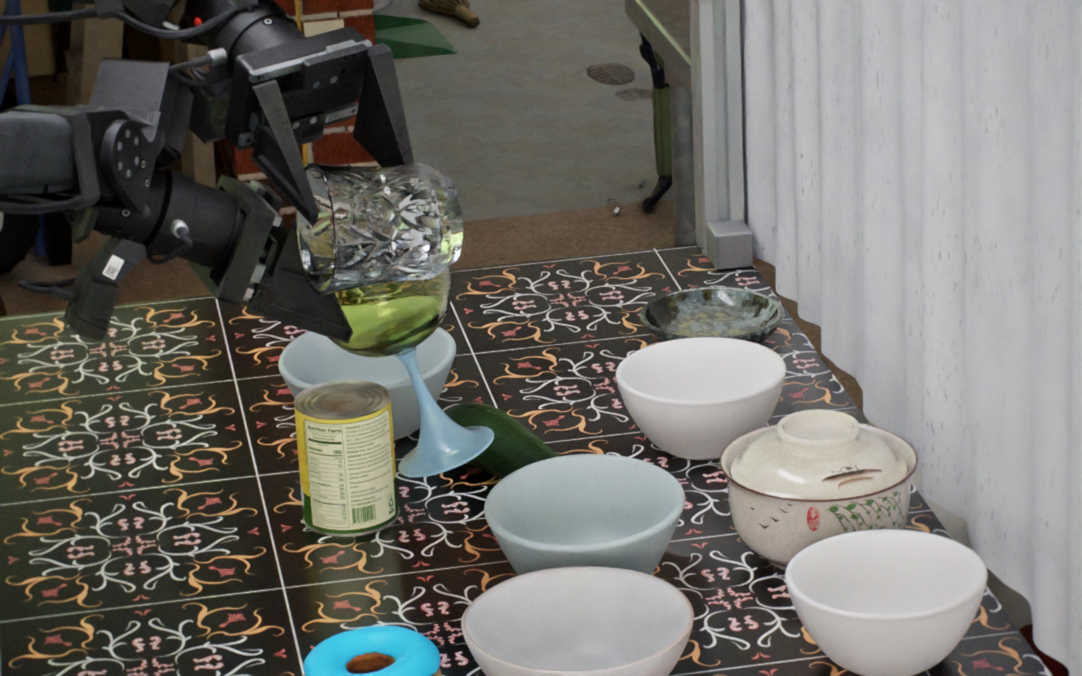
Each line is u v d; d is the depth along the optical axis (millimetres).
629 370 2518
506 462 2425
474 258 5379
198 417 2618
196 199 2183
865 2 2429
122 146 2095
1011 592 3322
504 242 5450
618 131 6021
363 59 2152
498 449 2436
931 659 2104
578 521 2331
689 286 2860
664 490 2295
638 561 2227
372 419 2355
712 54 2859
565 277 2897
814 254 2733
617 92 6264
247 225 2169
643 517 2311
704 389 2553
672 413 2437
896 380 2496
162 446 2563
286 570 2330
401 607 2263
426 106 6232
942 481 2375
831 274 2646
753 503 2256
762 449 2283
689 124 3625
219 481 2491
